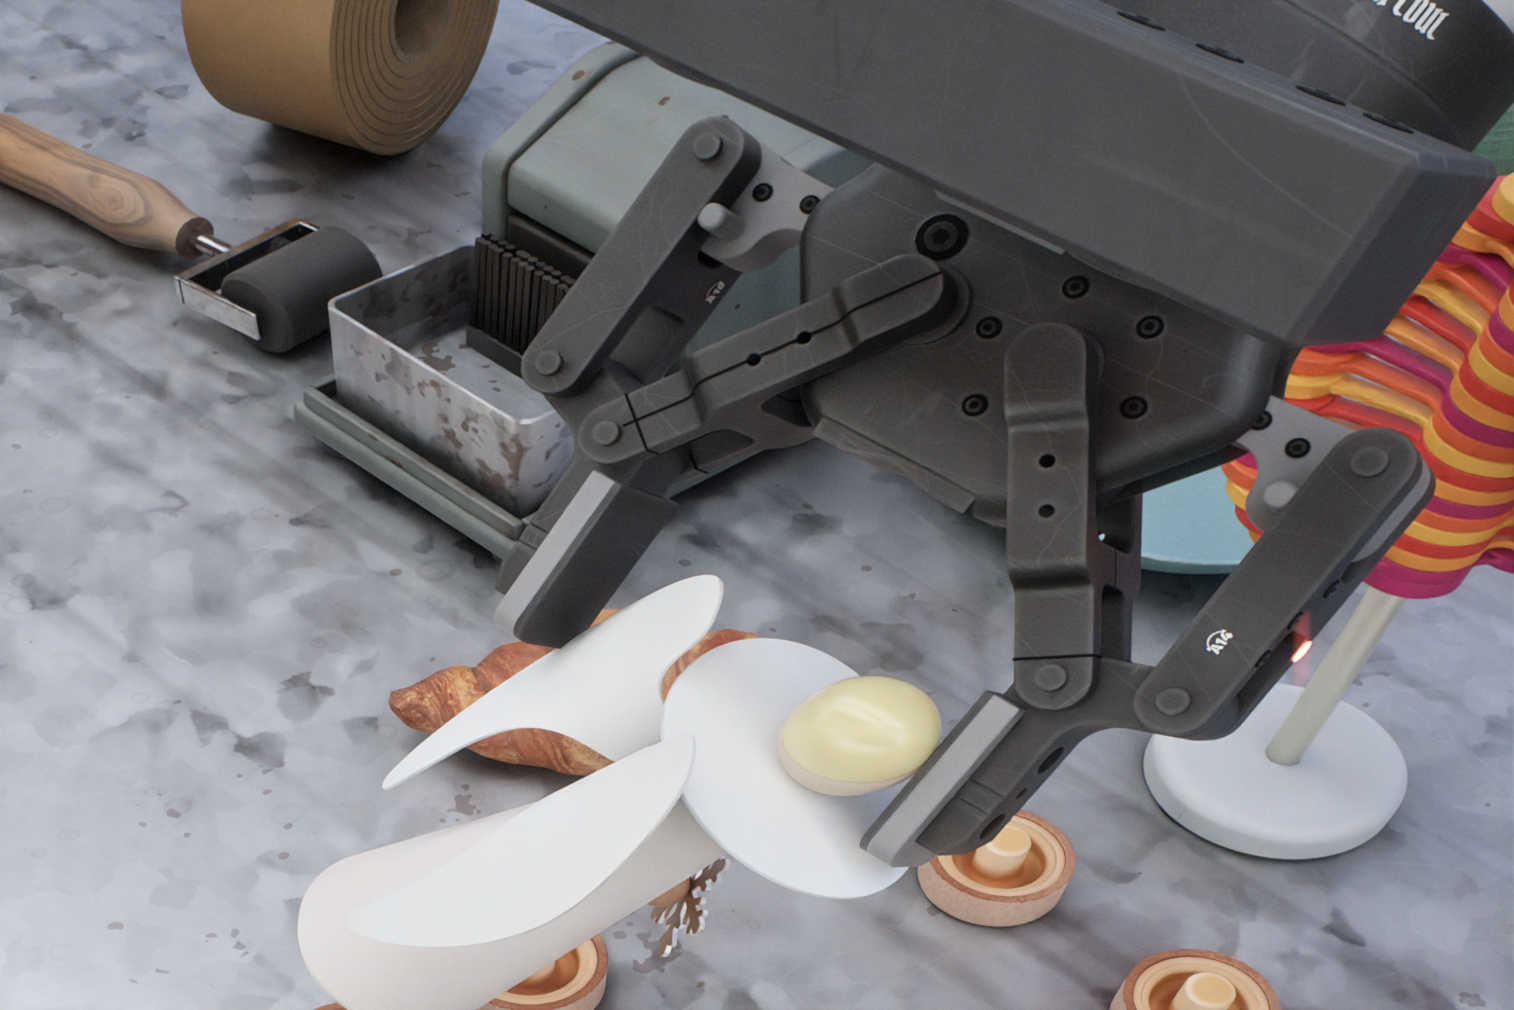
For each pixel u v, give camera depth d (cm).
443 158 76.1
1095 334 29.9
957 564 63.4
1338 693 53.6
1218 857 56.5
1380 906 55.6
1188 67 21.6
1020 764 31.6
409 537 63.4
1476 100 27.5
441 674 56.4
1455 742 59.5
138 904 54.2
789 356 31.6
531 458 58.6
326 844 55.7
